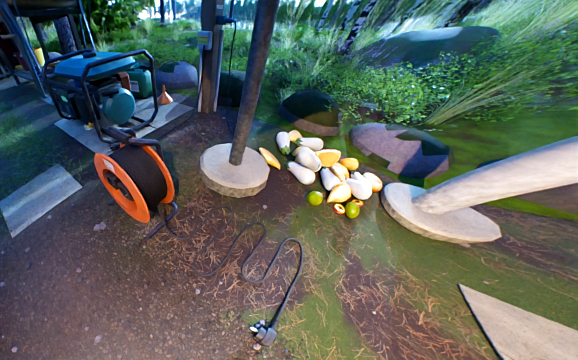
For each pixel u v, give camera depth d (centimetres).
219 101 136.8
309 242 63.4
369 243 61.0
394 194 70.1
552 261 56.1
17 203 79.4
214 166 82.4
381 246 59.7
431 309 46.2
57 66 93.1
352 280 52.9
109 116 99.3
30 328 47.1
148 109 135.3
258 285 55.2
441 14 731.2
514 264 55.1
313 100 107.6
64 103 107.3
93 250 64.7
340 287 52.0
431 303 47.1
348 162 82.0
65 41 243.5
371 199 75.1
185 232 68.6
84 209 77.0
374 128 96.4
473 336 43.1
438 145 81.4
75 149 106.5
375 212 70.2
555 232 62.6
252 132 111.9
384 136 91.7
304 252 61.0
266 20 40.8
